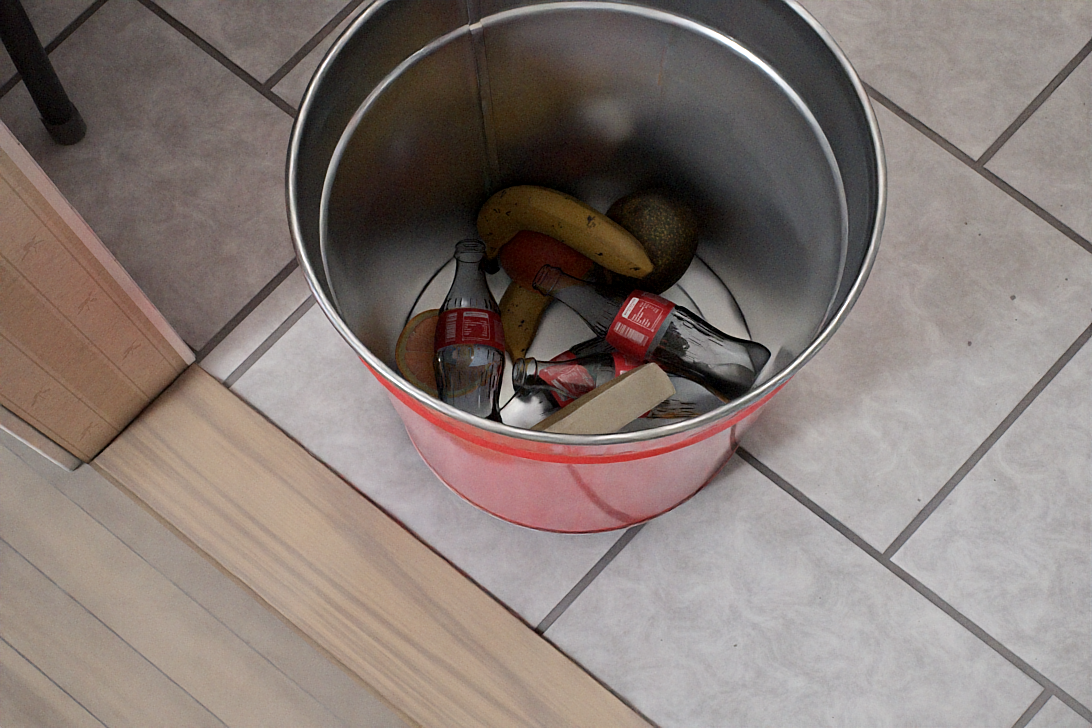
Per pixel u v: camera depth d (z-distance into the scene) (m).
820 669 1.399
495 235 1.389
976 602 1.412
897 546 1.425
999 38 1.526
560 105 1.262
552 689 1.390
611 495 1.216
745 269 1.391
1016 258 1.479
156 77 1.516
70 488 1.432
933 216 1.488
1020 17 1.531
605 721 1.384
